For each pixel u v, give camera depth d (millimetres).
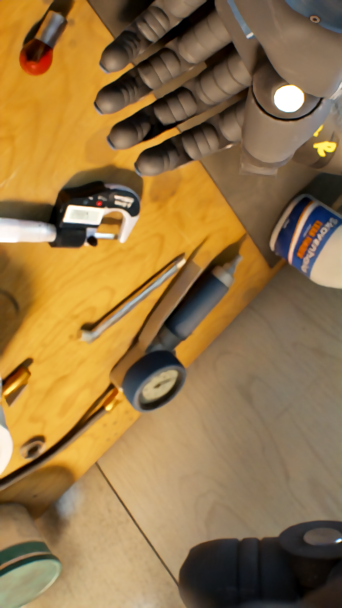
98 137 412
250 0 166
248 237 612
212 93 327
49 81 359
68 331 528
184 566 110
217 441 649
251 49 252
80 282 497
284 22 162
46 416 590
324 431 591
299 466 588
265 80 210
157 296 578
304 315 661
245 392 657
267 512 584
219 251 596
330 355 624
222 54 344
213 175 507
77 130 397
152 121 344
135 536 648
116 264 511
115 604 622
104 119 405
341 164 427
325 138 386
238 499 606
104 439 694
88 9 342
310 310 659
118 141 336
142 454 691
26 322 486
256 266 659
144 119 340
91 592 643
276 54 180
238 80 309
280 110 216
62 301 498
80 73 369
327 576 96
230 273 590
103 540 666
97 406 638
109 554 654
